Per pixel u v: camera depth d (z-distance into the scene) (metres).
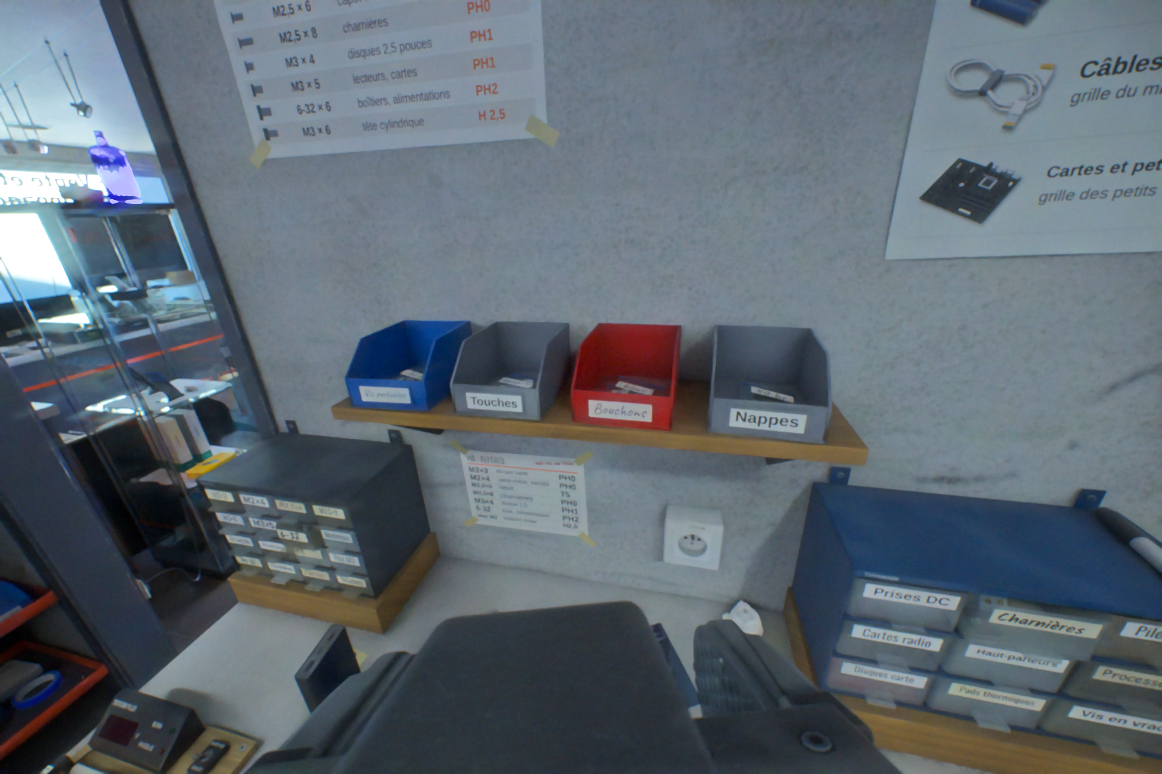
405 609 0.679
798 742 0.061
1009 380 0.458
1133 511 0.477
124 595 1.377
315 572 0.644
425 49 0.470
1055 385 0.449
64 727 1.343
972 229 0.414
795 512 0.580
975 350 0.455
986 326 0.444
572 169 0.483
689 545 0.613
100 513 1.668
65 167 3.701
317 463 0.655
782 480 0.566
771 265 0.471
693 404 0.473
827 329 0.482
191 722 0.500
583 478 0.642
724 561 0.640
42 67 1.938
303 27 0.492
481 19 0.447
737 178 0.448
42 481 1.185
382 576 0.643
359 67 0.494
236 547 0.685
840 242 0.447
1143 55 0.344
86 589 1.286
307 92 0.520
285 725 0.529
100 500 1.812
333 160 0.549
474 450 0.676
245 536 0.705
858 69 0.392
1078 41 0.350
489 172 0.507
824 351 0.398
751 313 0.496
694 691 0.545
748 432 0.402
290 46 0.504
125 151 4.014
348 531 0.646
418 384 0.475
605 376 0.554
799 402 0.457
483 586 0.715
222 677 0.589
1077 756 0.422
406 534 0.696
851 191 0.428
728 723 0.066
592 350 0.501
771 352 0.494
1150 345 0.417
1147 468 0.458
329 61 0.499
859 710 0.469
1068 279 0.413
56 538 1.217
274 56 0.513
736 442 0.401
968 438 0.490
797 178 0.435
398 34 0.471
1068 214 0.393
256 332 0.692
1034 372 0.449
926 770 0.460
